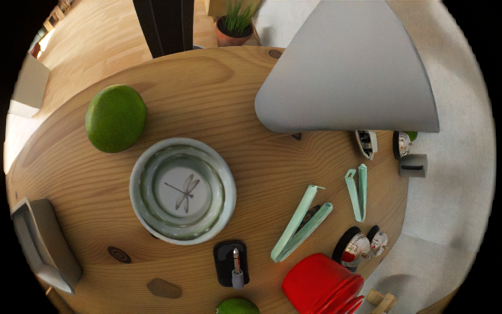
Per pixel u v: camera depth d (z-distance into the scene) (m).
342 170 0.202
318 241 0.192
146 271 0.118
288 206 0.172
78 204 0.091
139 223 0.120
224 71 0.146
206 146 0.121
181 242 0.113
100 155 0.106
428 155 0.266
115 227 0.110
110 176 0.110
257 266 0.161
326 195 0.192
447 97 0.138
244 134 0.154
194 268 0.137
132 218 0.118
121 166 0.115
